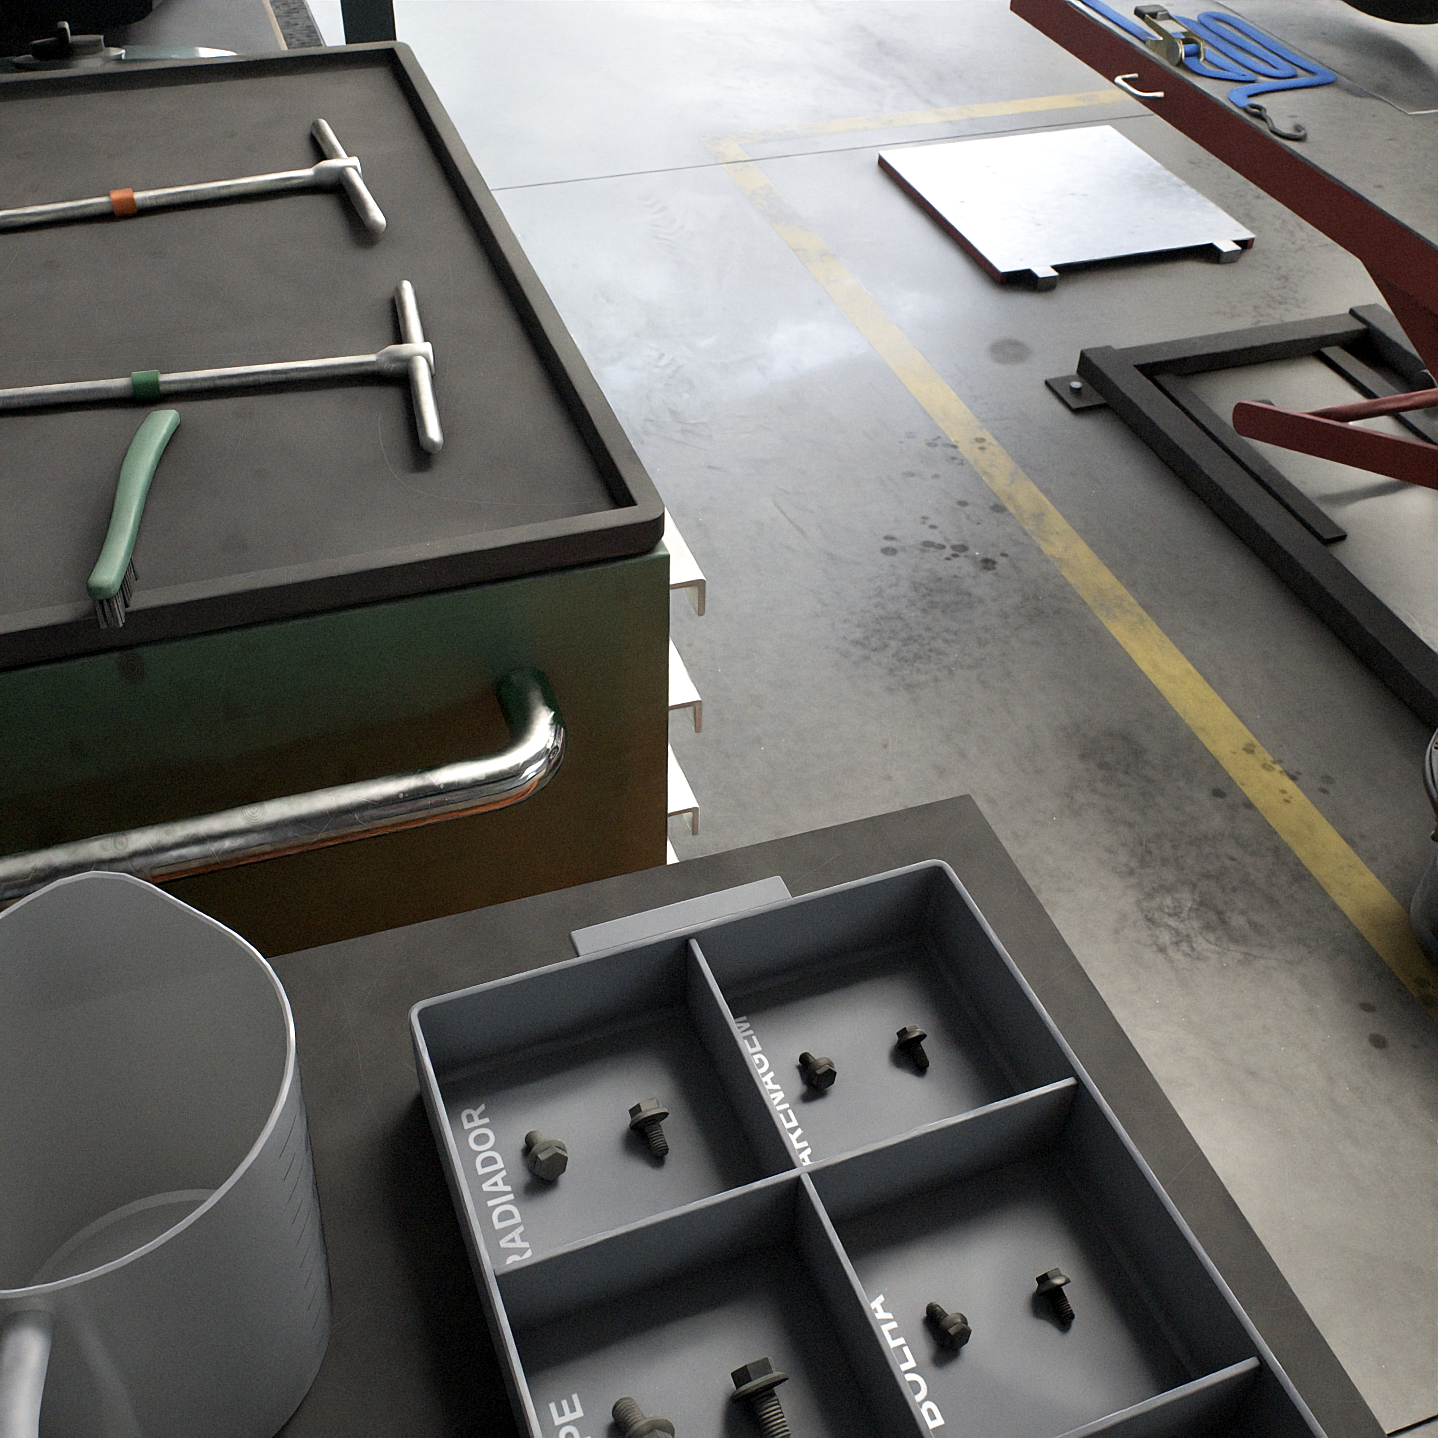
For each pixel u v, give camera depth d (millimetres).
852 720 2037
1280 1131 1592
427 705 692
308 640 649
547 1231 502
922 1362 473
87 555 657
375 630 656
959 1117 494
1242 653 2162
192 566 653
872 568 2284
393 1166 523
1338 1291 1464
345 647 657
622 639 705
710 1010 536
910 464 2493
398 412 748
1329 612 2197
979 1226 508
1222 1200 522
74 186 924
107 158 955
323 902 750
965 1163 512
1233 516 2365
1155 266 3038
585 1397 463
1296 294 2966
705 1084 545
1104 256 3004
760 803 1920
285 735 677
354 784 640
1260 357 2754
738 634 2163
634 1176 518
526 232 3074
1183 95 2163
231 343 792
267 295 831
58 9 1827
